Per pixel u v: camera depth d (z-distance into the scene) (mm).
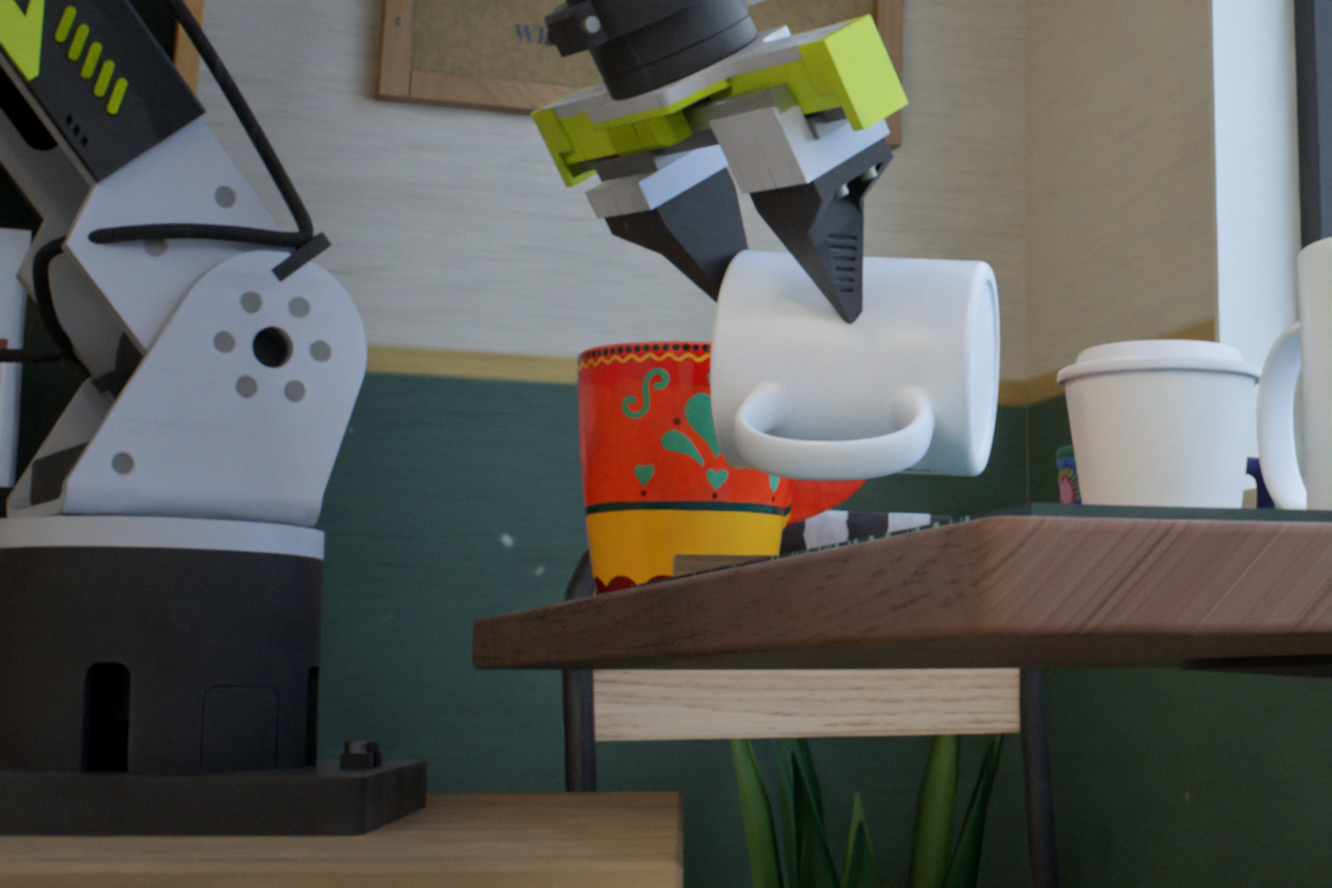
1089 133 2289
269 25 2066
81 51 559
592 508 872
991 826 2285
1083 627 436
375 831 537
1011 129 2438
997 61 2445
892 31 2360
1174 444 951
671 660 716
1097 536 441
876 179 729
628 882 444
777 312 752
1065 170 2339
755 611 574
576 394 2154
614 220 782
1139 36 2194
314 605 587
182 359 566
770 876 1995
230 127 2032
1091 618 437
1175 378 952
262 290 584
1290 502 696
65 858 435
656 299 2210
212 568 551
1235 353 982
